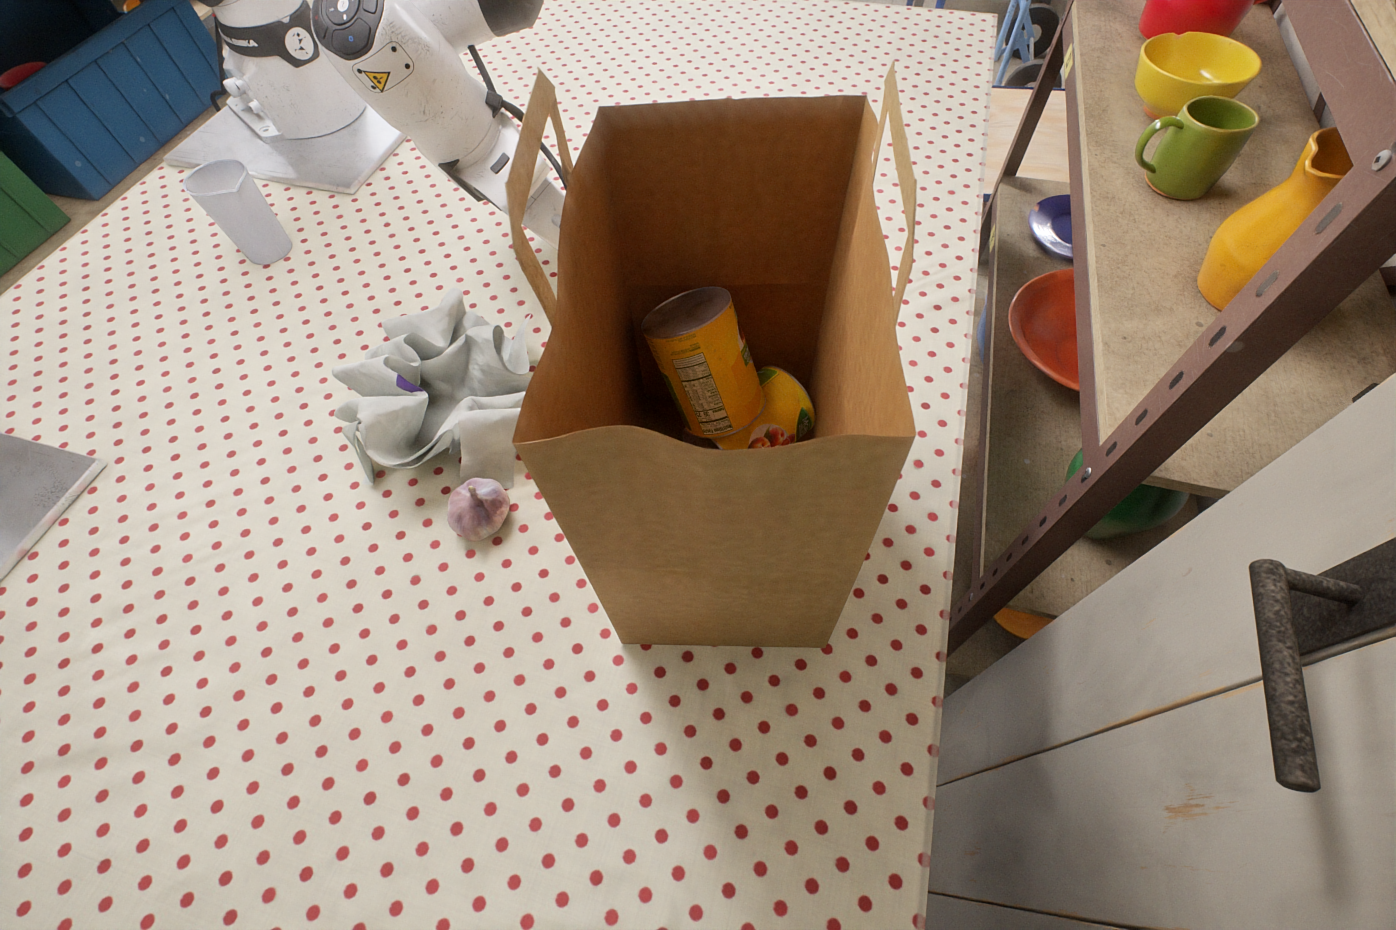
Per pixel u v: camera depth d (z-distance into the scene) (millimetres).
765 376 578
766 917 425
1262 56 990
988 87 962
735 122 409
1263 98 928
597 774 475
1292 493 420
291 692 514
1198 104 777
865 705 494
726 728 489
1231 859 390
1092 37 1038
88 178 1330
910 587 544
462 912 432
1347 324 691
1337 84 408
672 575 396
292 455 640
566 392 330
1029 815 676
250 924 432
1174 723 478
